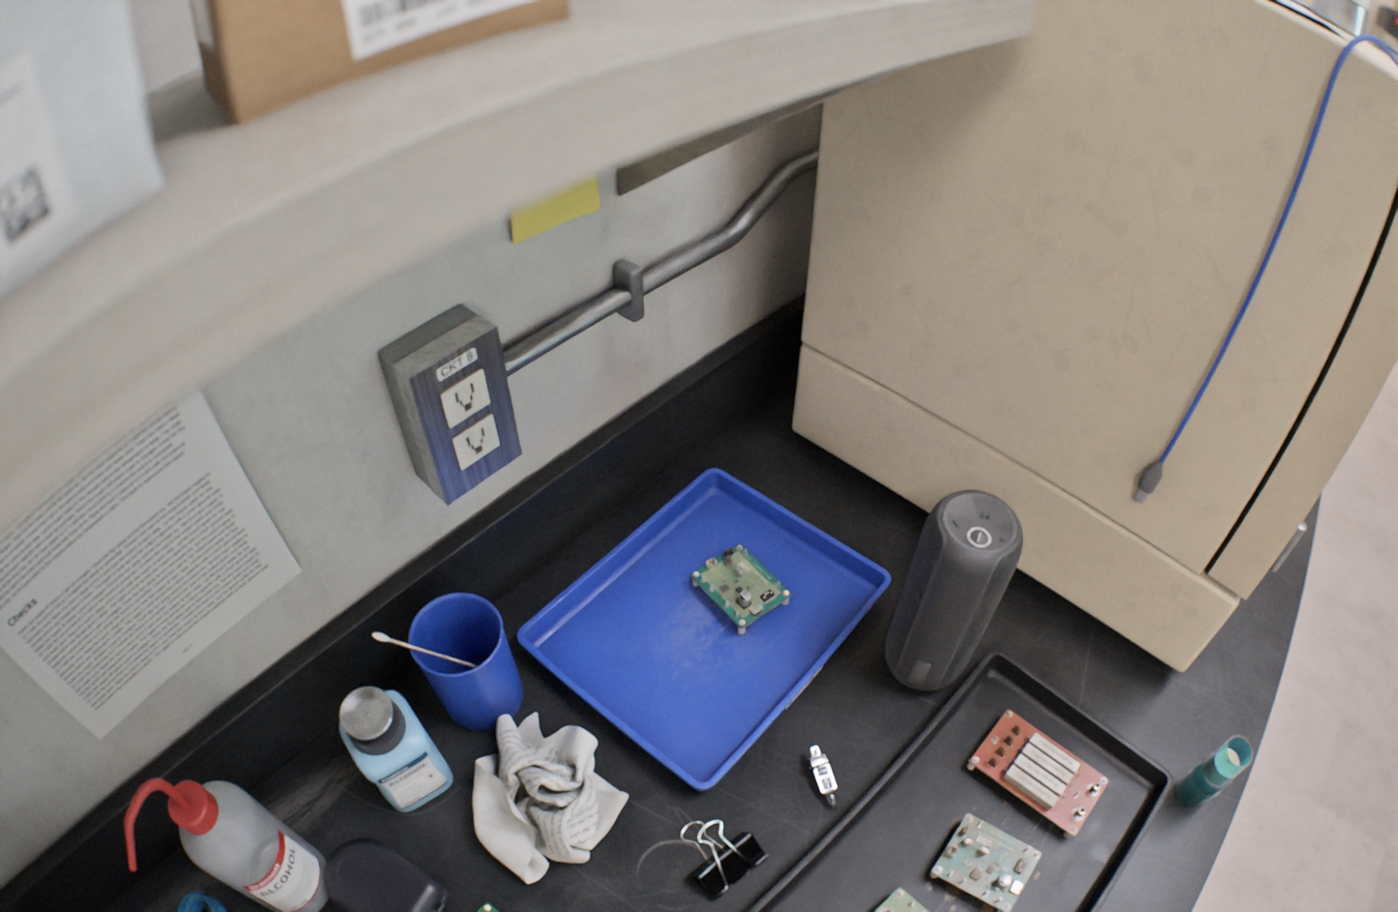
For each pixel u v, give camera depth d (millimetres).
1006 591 685
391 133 173
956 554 493
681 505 736
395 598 567
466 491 543
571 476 670
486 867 504
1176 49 345
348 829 512
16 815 337
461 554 606
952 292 573
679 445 781
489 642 605
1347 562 1793
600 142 192
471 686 531
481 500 627
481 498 626
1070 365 530
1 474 102
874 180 564
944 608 525
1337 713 1444
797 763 573
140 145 154
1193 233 406
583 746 533
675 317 708
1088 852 501
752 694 612
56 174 134
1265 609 656
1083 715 566
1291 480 432
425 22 217
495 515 625
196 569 422
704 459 799
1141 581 577
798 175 699
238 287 134
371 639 565
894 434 700
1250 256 383
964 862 492
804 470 790
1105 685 610
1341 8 404
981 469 647
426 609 554
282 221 135
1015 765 539
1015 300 536
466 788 548
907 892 492
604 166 198
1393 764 1300
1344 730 1405
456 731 582
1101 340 500
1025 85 434
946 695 612
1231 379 436
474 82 199
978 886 478
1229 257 395
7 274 133
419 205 161
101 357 114
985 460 639
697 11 259
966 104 473
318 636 535
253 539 452
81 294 128
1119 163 419
